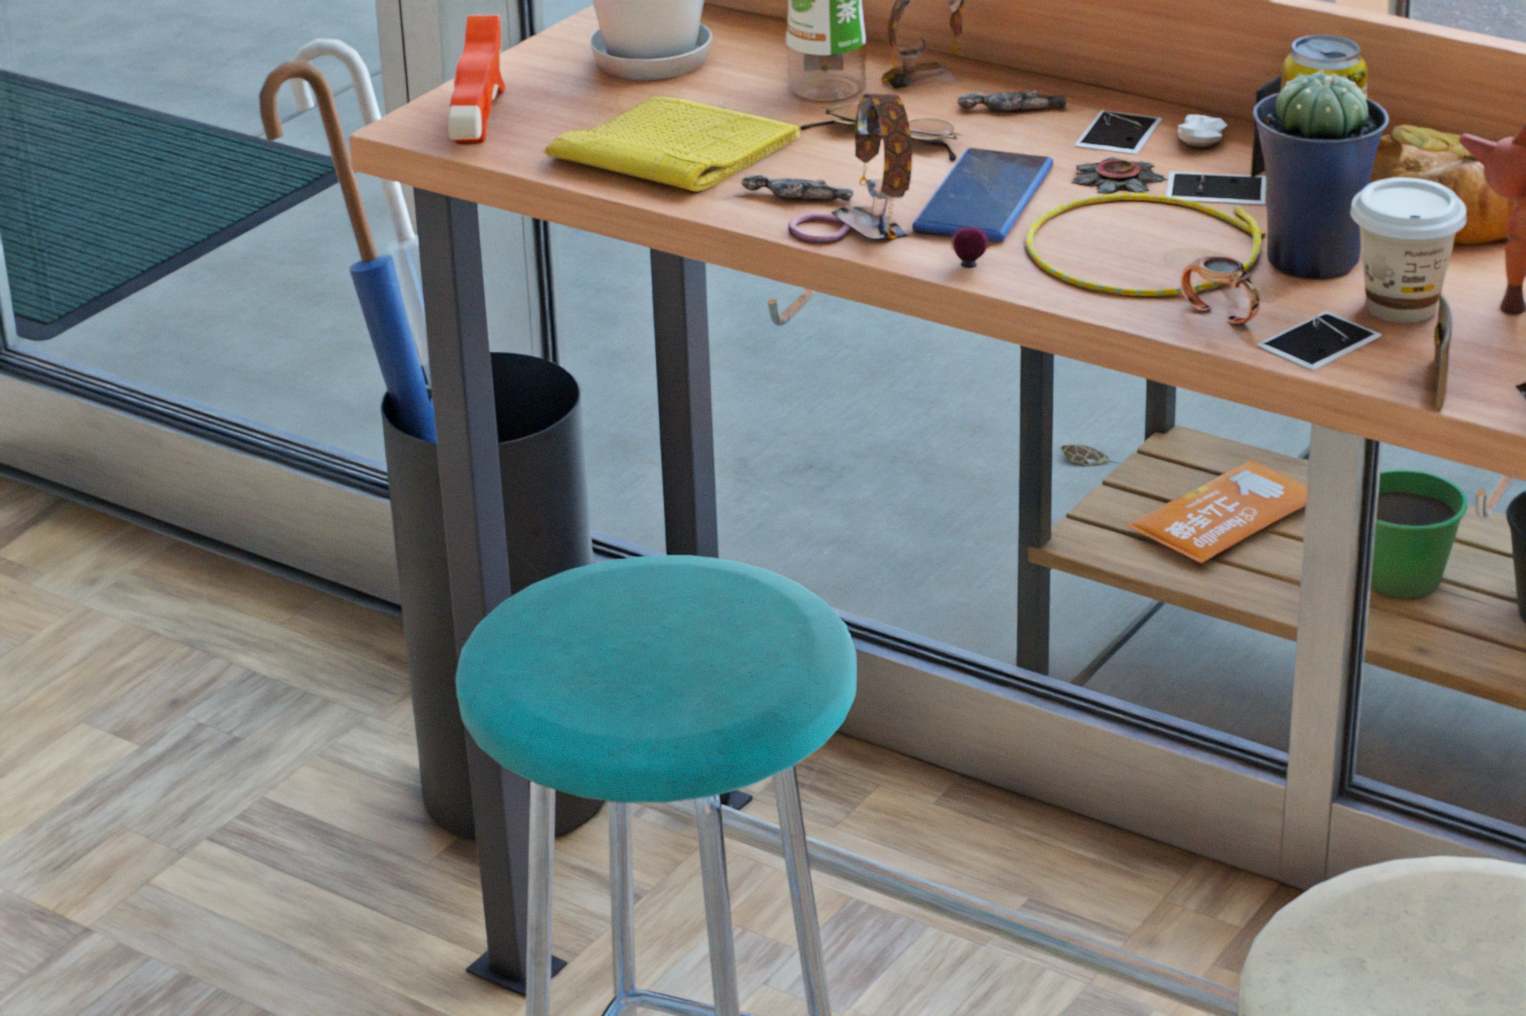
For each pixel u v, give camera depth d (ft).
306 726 11.138
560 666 7.662
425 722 10.366
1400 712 11.020
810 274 7.690
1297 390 7.025
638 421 13.089
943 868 10.299
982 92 8.526
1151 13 8.332
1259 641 11.459
